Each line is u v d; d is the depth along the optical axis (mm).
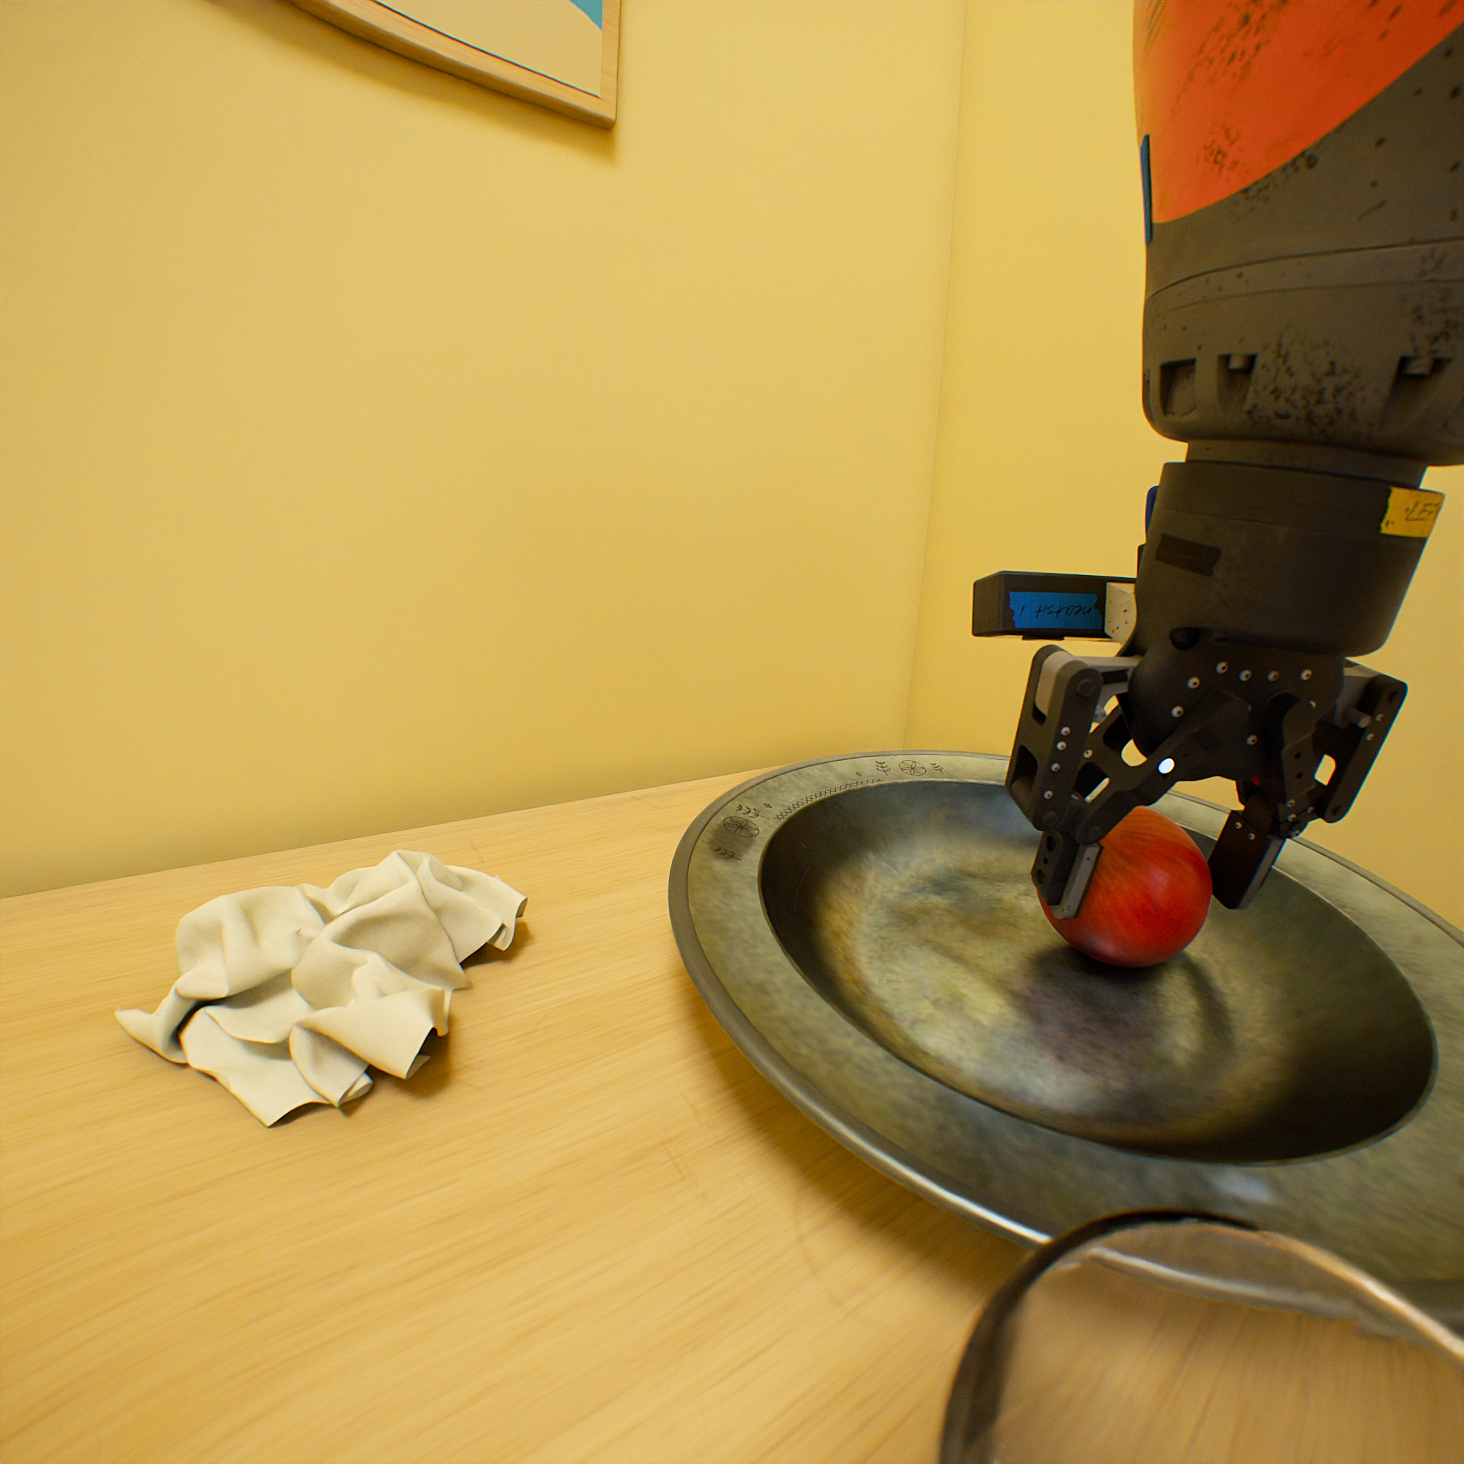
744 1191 148
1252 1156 126
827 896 275
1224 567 142
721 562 454
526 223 311
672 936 261
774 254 403
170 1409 90
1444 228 85
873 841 324
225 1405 91
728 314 398
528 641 388
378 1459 87
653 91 321
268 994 186
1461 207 83
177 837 298
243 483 275
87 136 205
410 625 344
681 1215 141
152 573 261
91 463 234
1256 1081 174
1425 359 95
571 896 288
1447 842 271
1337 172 90
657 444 399
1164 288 132
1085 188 379
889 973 237
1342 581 126
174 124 216
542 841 344
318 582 309
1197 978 233
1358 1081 149
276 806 326
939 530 558
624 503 398
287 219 248
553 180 310
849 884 293
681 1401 101
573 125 305
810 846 292
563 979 228
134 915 235
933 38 414
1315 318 102
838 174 409
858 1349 112
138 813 283
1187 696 168
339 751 339
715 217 371
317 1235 123
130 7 203
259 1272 113
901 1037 200
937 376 523
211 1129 145
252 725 308
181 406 248
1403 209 87
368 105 250
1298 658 162
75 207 208
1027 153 410
